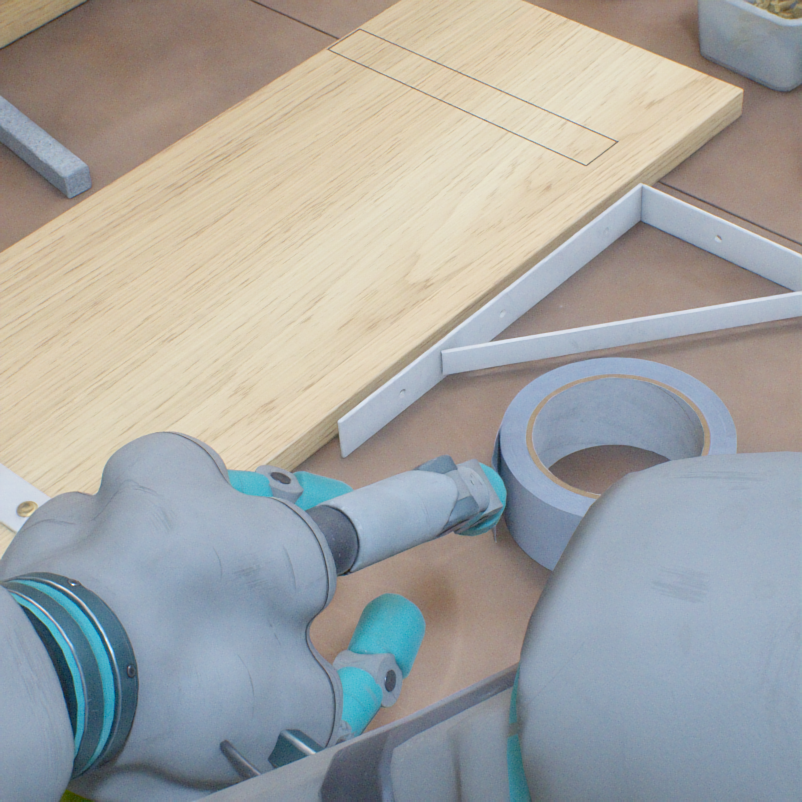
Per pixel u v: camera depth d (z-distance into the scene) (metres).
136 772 0.561
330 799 0.256
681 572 0.213
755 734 0.196
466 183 1.077
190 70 1.214
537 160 1.090
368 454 0.945
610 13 1.239
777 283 1.027
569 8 1.247
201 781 0.556
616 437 0.937
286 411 0.943
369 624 0.699
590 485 0.921
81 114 1.183
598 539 0.225
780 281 1.024
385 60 1.176
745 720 0.197
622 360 0.920
